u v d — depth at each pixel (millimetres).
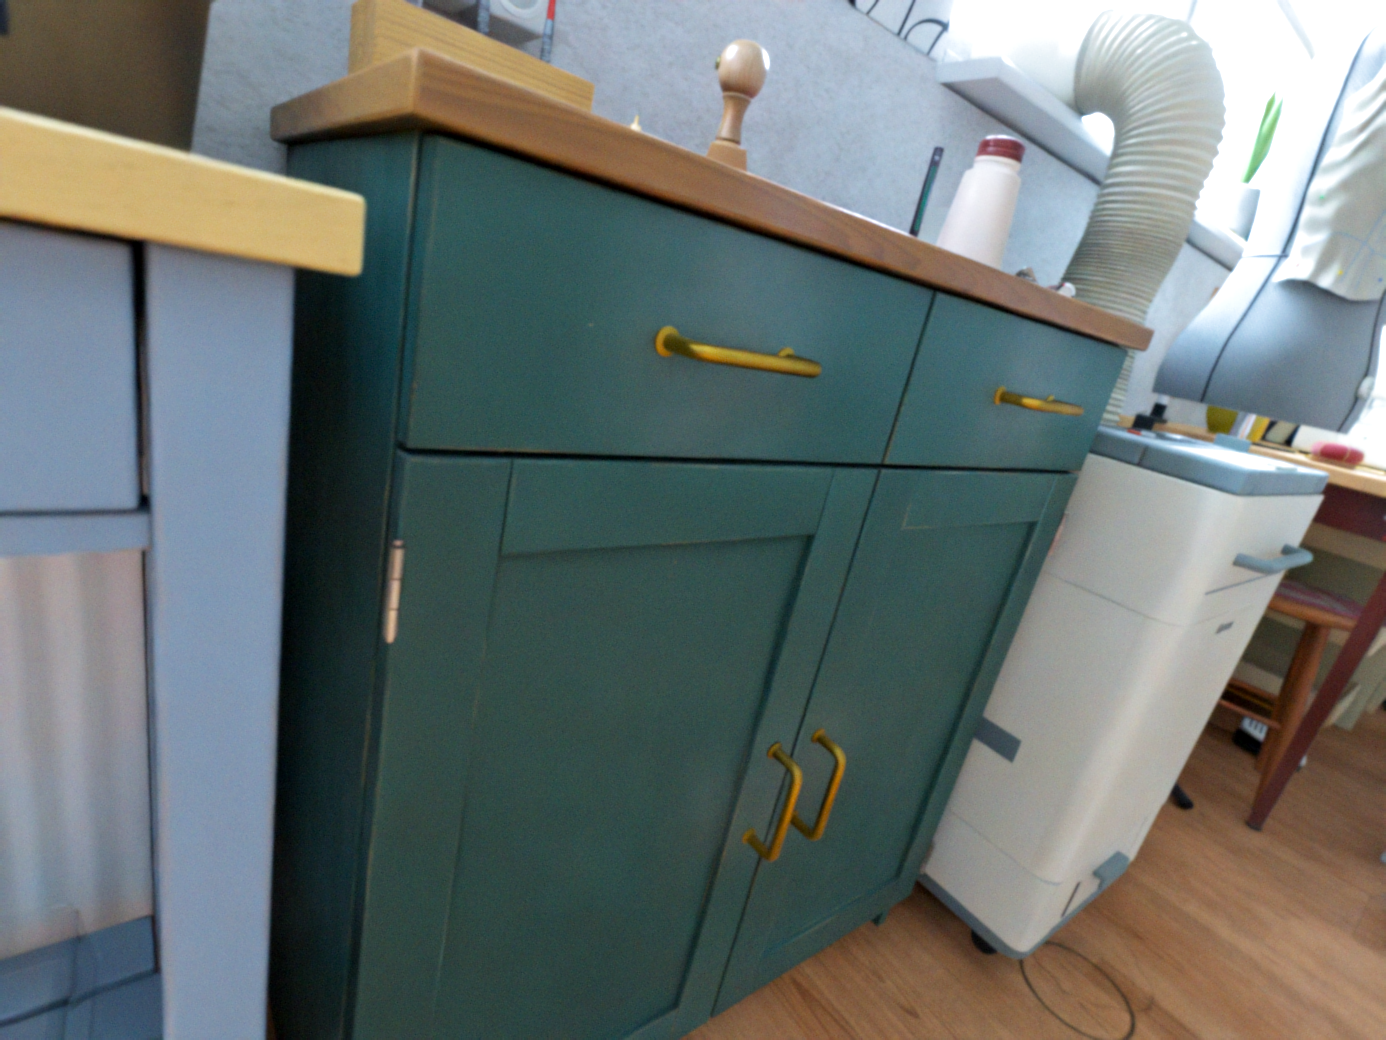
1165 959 1059
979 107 999
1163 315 1596
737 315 414
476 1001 519
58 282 181
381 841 403
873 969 934
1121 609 809
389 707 374
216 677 238
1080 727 848
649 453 413
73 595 466
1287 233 1072
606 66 665
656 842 579
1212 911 1182
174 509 213
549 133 301
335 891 467
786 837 694
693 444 431
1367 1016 1036
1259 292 1087
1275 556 922
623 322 371
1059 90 993
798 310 441
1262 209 1115
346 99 344
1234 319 1102
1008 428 653
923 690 773
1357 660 1311
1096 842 926
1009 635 838
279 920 670
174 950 266
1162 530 775
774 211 387
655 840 578
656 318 382
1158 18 903
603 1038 646
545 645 431
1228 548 761
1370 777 1781
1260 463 863
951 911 1060
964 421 603
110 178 167
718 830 630
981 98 962
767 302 424
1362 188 999
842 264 449
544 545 394
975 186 593
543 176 318
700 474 444
